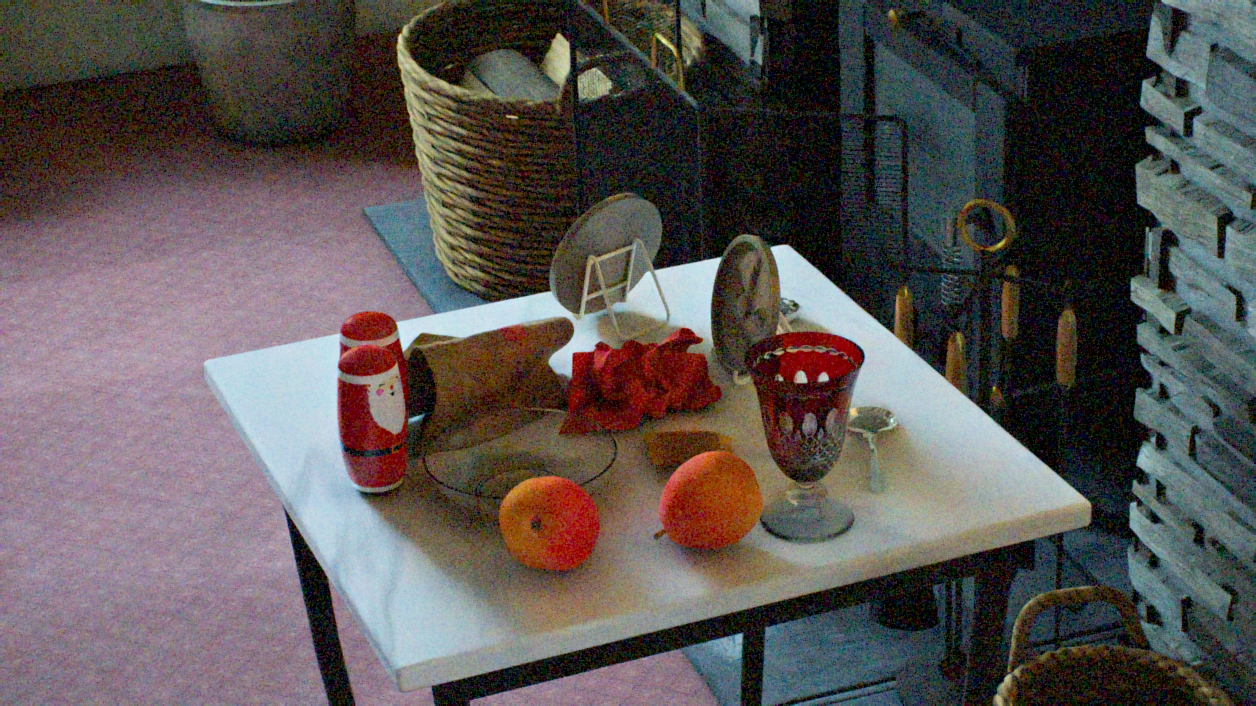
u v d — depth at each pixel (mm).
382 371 2180
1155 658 3035
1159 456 3216
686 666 3368
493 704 3309
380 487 2221
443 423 2285
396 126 5003
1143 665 3041
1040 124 3413
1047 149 3432
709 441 2270
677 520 2105
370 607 2075
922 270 3069
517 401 2365
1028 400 3577
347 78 4978
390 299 4343
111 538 3700
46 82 5260
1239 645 3126
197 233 4602
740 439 2292
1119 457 3771
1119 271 3539
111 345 4231
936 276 3684
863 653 3356
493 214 4192
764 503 2194
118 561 3644
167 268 4480
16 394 4094
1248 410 2991
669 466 2255
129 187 4792
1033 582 3488
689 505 2095
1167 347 3126
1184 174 3055
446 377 2276
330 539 2169
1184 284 3101
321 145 4934
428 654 2014
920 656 3315
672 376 2339
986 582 2232
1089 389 3603
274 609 3522
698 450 2255
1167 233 3116
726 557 2122
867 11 3736
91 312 4341
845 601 2180
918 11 3608
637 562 2120
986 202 3000
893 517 2167
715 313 2428
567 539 2070
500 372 2325
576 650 2050
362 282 4404
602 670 3367
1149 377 3220
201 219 4654
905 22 3662
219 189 4769
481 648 2020
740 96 4270
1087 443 3810
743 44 4240
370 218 4604
